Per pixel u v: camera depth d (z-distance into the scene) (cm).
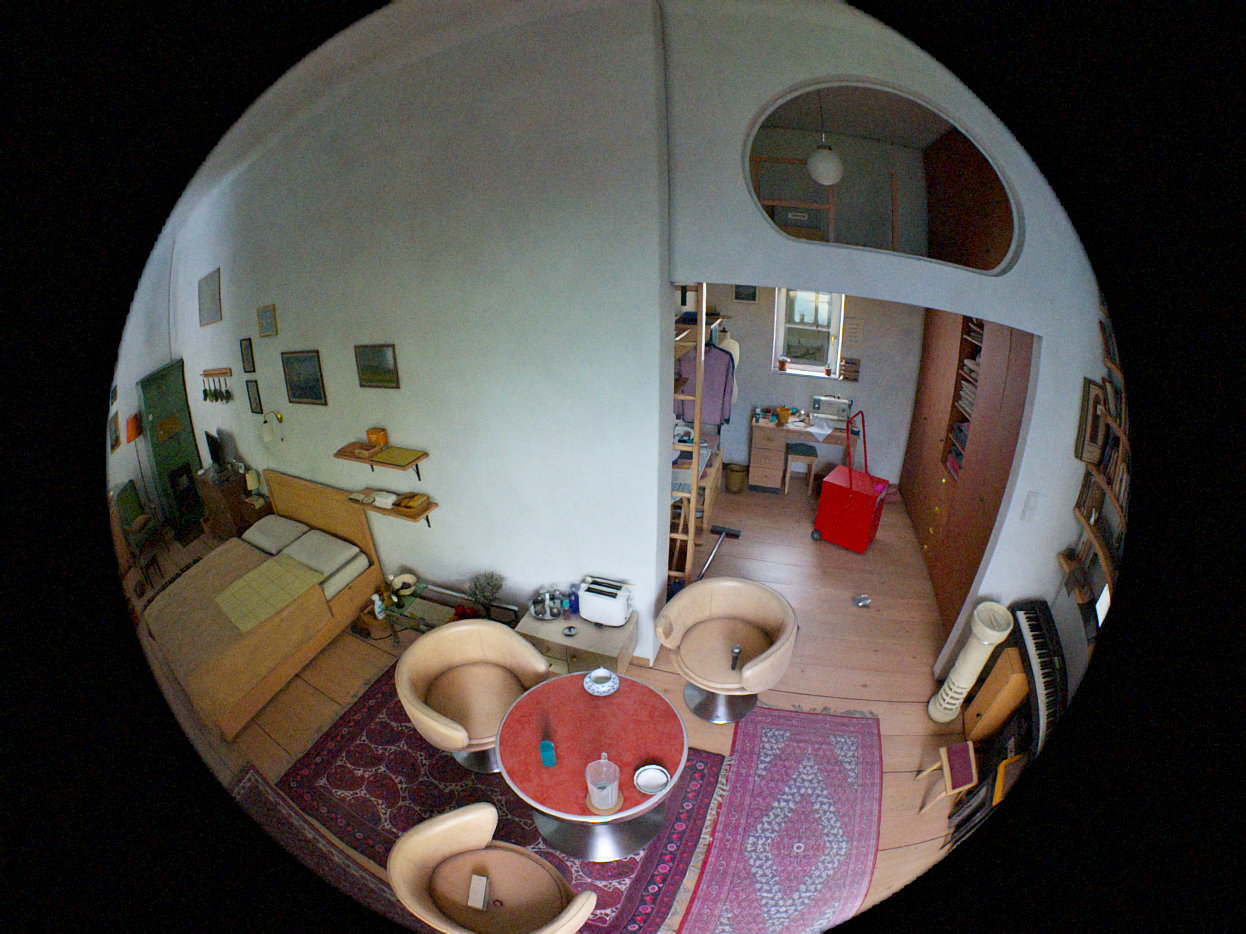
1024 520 191.9
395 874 99.2
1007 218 189.6
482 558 298.4
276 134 221.1
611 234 196.0
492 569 299.2
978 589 216.6
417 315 244.4
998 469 234.0
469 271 224.3
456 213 213.7
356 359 269.7
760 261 197.6
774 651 209.7
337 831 154.0
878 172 370.7
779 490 501.5
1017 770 105.0
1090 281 122.2
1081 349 145.4
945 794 150.2
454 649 228.9
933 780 175.7
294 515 359.5
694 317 371.8
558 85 172.3
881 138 346.3
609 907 139.8
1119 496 113.4
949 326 337.4
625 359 217.0
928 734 208.2
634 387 220.8
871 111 275.9
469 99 185.7
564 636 252.4
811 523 438.2
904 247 393.5
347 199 229.7
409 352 255.7
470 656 234.3
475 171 201.7
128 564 293.1
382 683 263.2
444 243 222.4
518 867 130.3
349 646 290.7
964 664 200.8
